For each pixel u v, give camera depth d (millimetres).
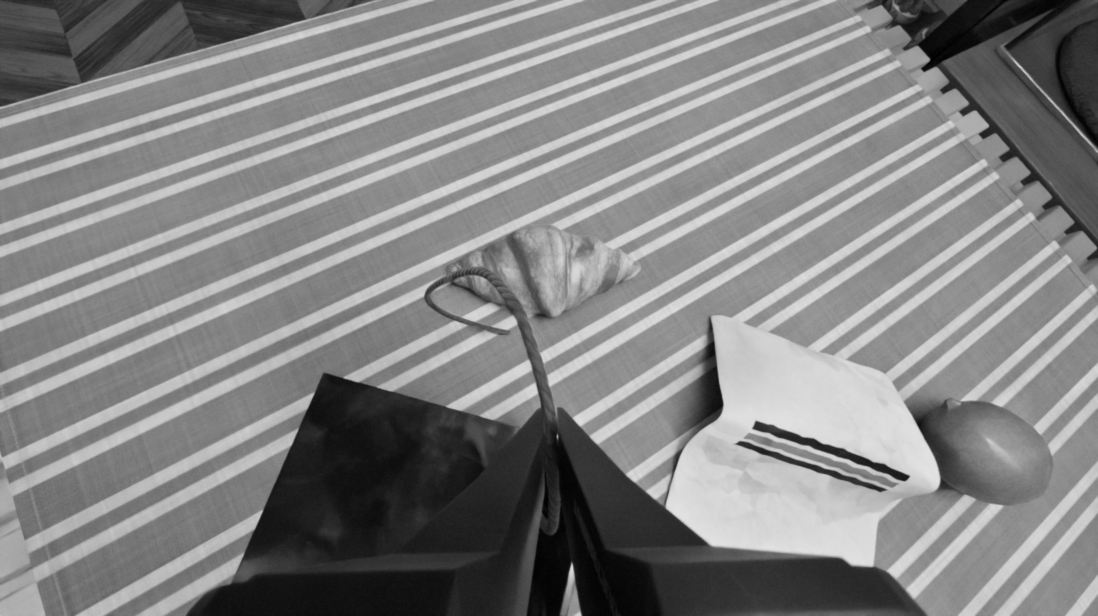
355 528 247
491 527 69
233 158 306
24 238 271
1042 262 385
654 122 369
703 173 360
